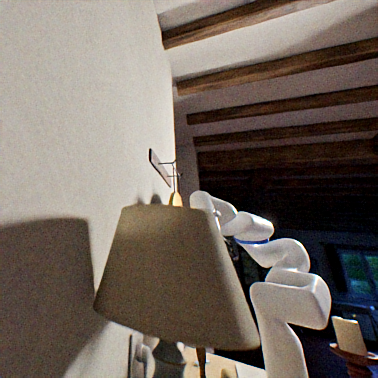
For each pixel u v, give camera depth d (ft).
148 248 1.135
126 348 1.798
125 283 1.098
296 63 5.276
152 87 3.721
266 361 2.121
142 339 2.038
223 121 8.261
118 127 2.187
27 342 0.972
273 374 2.040
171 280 1.019
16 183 1.018
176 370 1.096
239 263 24.464
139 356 1.852
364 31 4.724
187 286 0.998
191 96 7.229
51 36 1.383
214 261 1.086
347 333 1.544
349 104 6.704
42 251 1.111
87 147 1.616
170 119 4.949
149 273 1.064
